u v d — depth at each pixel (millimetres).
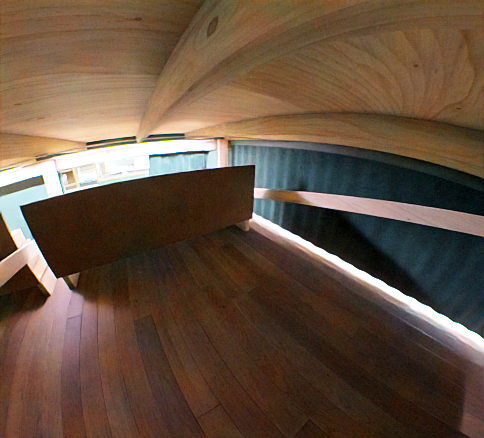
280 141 1037
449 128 160
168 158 1200
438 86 87
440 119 160
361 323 518
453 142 161
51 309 421
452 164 330
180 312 586
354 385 311
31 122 163
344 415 236
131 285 675
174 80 120
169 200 760
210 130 875
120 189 595
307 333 514
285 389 337
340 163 749
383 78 125
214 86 93
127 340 430
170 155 1213
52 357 259
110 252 639
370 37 71
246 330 536
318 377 360
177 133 1207
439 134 179
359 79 148
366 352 403
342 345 449
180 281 745
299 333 518
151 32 80
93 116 287
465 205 327
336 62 124
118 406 226
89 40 62
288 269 855
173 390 315
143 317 534
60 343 318
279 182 1127
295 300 665
